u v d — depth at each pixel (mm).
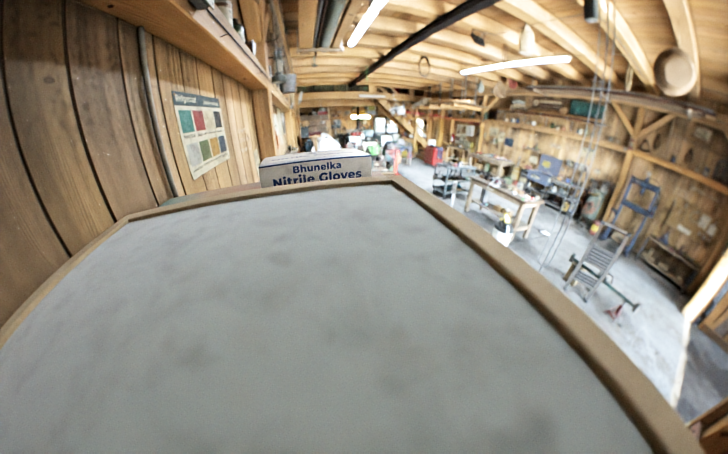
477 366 76
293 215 217
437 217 202
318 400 69
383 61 4052
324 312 108
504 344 82
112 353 70
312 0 1297
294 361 84
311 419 62
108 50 175
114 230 207
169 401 59
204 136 648
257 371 78
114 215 265
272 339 93
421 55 4162
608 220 3115
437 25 2125
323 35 2208
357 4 1410
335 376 78
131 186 311
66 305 89
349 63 4695
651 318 1239
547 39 1898
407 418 61
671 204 1550
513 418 53
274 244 168
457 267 136
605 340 62
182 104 481
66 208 162
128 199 303
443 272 132
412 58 4185
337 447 54
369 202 242
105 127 223
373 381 76
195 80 540
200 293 118
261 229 192
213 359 81
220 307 109
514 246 3013
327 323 102
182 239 181
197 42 404
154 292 116
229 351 85
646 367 841
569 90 2701
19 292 78
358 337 95
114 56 194
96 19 118
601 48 1351
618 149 2483
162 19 237
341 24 1862
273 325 101
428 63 4252
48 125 110
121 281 122
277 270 139
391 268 139
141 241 182
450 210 205
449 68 4442
